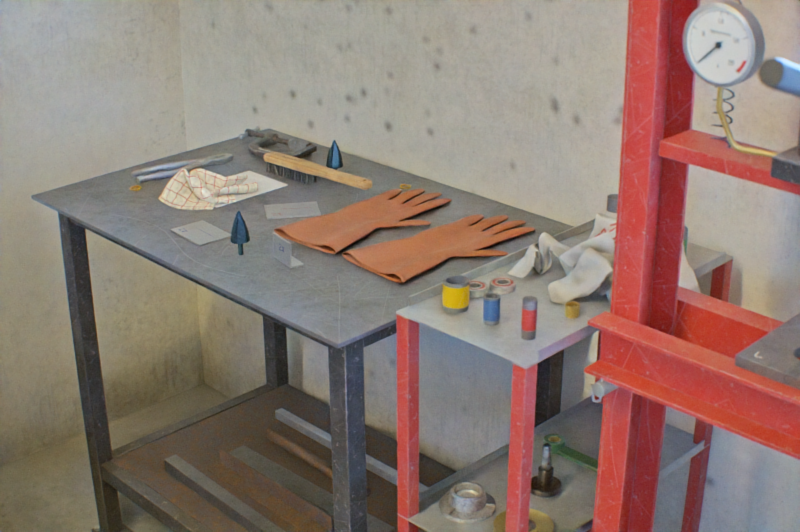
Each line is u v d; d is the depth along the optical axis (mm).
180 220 2288
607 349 1748
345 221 2258
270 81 2824
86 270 2486
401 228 2249
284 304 1950
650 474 1893
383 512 2493
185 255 2133
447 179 2503
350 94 2640
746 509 2185
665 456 2124
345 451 1958
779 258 1995
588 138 2216
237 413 2862
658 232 1755
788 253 1980
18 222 2844
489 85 2350
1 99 2721
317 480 2602
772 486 2129
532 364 1681
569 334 1727
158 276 3195
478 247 2143
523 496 1761
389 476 2594
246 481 2590
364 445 1979
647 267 1767
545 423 2209
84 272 2484
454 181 2491
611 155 2189
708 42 1471
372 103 2599
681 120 1673
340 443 1961
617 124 2160
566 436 2192
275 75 2805
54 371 3034
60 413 3082
